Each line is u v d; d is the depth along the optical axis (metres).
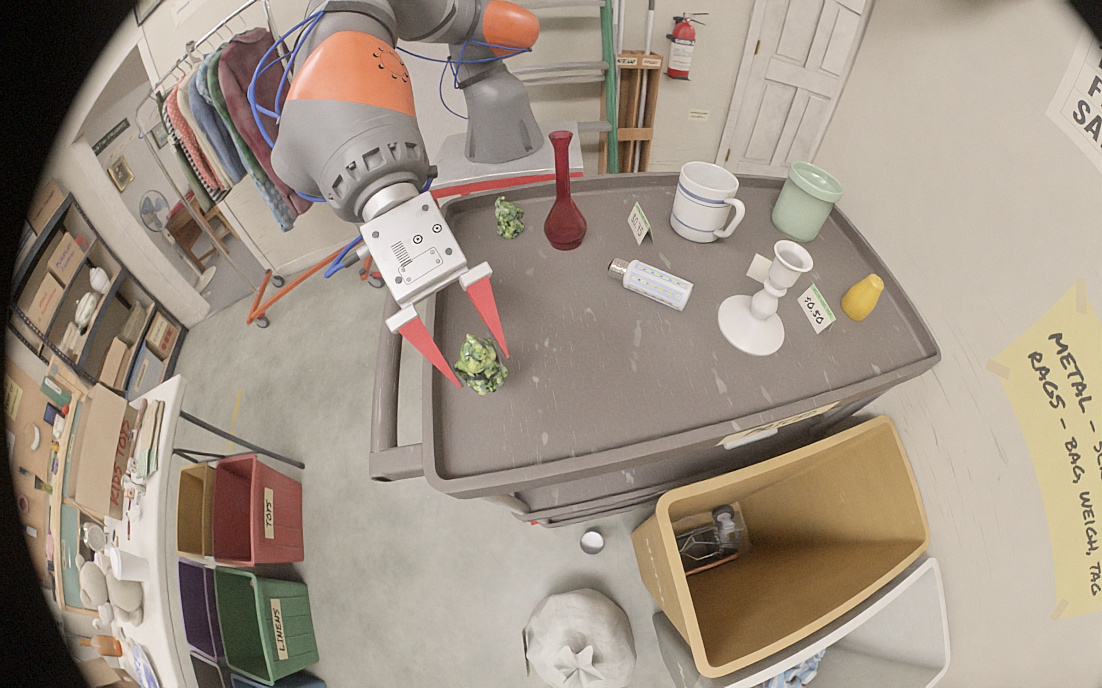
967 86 0.160
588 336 0.380
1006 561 0.226
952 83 0.181
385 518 1.044
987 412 0.301
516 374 0.355
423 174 0.237
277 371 1.293
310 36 0.140
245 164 0.653
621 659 0.677
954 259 0.321
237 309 1.496
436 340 0.351
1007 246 0.218
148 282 0.864
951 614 0.313
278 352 1.346
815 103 1.415
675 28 0.982
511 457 0.315
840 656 0.522
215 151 0.496
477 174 0.756
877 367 0.381
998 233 0.227
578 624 0.700
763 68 1.225
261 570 0.842
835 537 0.648
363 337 1.400
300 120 0.148
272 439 1.128
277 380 1.270
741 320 0.381
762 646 0.342
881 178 0.410
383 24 0.188
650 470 0.679
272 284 1.590
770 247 0.474
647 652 0.889
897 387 0.498
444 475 0.297
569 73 1.193
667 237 0.466
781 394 0.356
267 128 0.628
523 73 0.977
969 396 0.336
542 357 0.366
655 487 0.636
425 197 0.229
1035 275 0.183
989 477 0.292
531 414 0.336
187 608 0.439
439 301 0.380
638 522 1.100
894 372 0.346
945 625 0.302
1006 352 0.257
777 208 0.479
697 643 0.345
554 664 0.580
